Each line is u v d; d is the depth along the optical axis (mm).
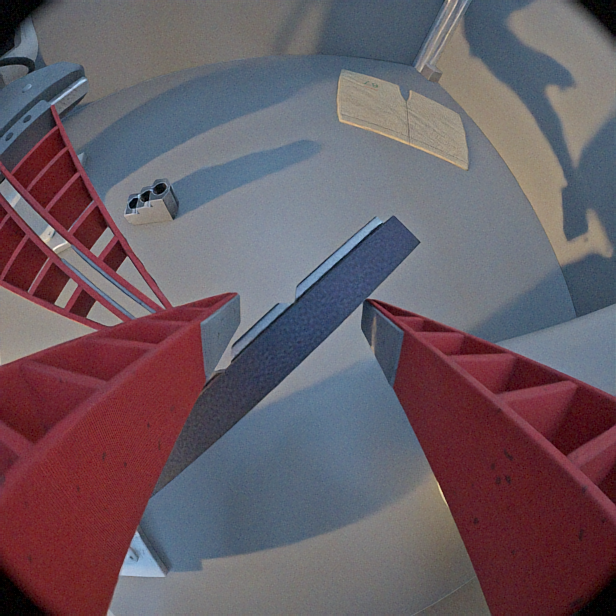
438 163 374
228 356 253
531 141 341
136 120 308
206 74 358
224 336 81
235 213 291
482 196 375
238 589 182
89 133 291
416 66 477
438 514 241
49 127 58
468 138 421
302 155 328
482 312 315
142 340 58
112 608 118
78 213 74
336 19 331
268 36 347
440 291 310
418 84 453
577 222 315
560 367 142
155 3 178
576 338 143
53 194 65
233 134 322
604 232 260
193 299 261
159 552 180
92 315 236
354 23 346
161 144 302
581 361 123
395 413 265
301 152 329
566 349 147
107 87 300
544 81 233
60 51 149
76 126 291
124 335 53
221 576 185
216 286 268
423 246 322
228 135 320
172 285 260
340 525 225
